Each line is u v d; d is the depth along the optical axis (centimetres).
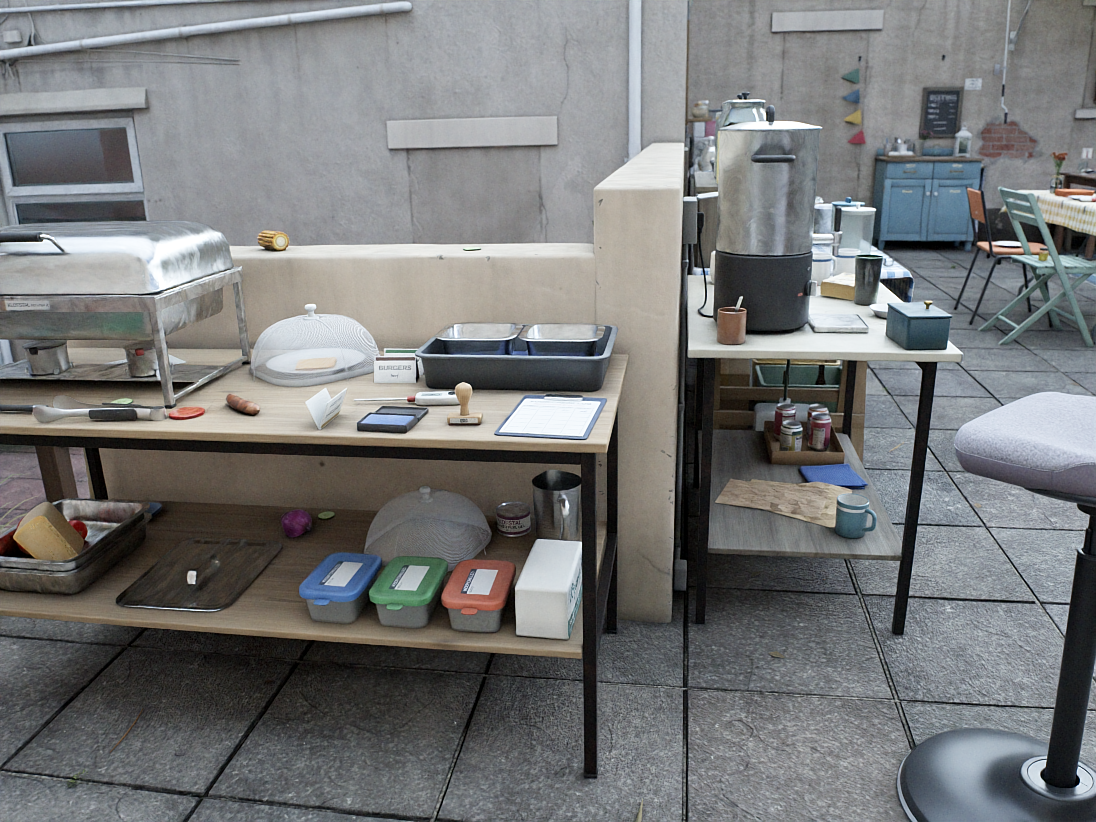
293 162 575.3
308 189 579.6
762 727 188.0
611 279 202.5
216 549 207.3
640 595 227.3
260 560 201.6
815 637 220.2
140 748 185.5
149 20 559.2
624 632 224.8
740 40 837.9
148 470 238.4
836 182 865.9
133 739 188.3
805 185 201.4
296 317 203.0
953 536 270.5
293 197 582.9
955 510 288.1
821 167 863.6
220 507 230.9
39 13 568.2
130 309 167.8
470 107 547.3
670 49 519.8
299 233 590.2
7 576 187.4
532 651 165.9
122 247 166.4
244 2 547.1
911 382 426.7
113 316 171.9
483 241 573.1
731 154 202.6
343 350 189.7
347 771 178.1
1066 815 148.3
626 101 532.8
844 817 162.7
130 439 166.0
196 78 566.9
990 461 134.7
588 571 159.9
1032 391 408.7
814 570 252.8
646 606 228.1
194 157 584.4
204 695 203.1
